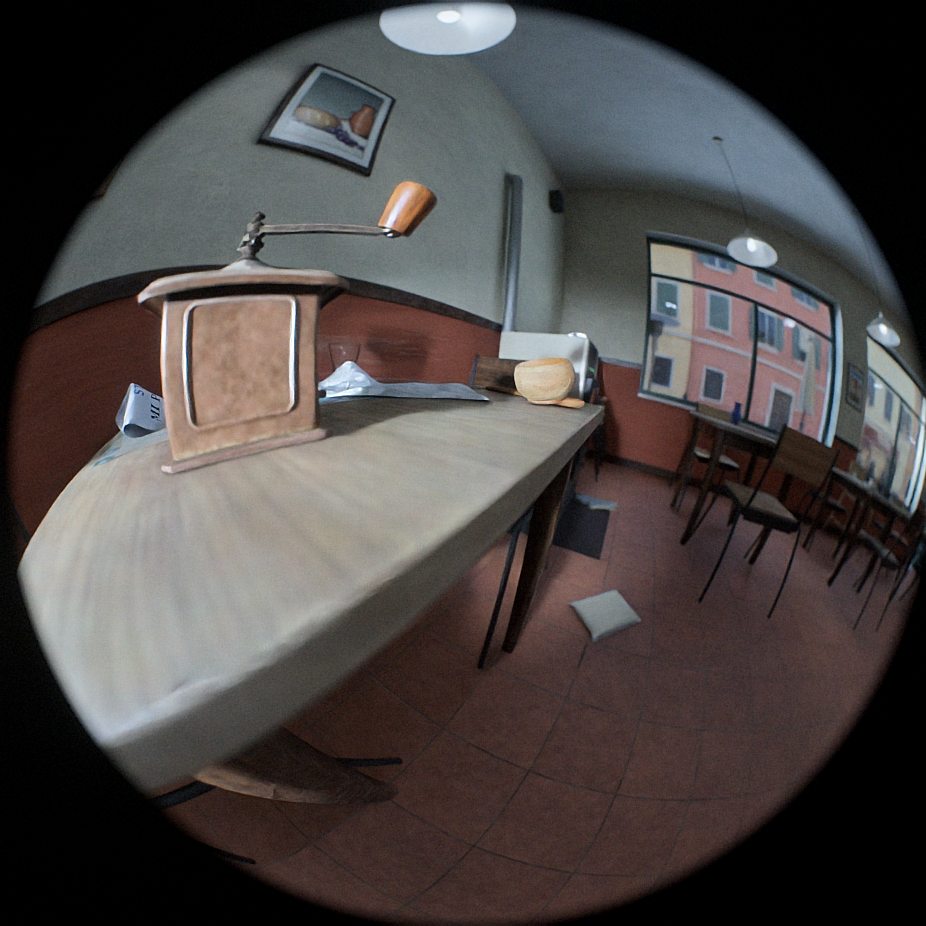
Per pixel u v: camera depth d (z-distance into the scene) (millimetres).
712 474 1073
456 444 150
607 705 504
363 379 406
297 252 474
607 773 299
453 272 1014
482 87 457
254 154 184
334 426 173
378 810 217
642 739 367
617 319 2167
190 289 61
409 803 252
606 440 2395
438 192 748
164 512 53
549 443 168
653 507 1709
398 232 134
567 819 196
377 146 424
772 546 1100
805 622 435
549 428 214
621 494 1899
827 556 762
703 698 414
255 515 66
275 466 101
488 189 972
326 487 89
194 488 72
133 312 174
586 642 738
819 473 432
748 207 697
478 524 90
